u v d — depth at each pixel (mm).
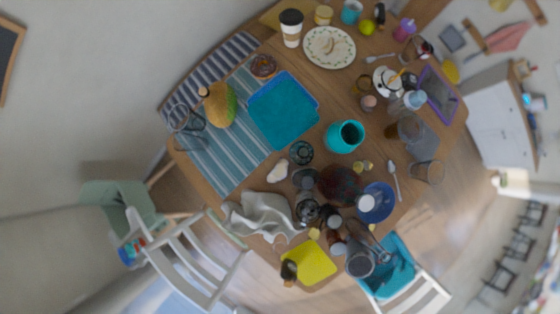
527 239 989
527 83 538
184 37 713
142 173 1268
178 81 945
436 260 1333
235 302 1317
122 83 574
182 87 893
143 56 584
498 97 763
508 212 1338
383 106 628
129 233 620
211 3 651
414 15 1154
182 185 1373
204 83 892
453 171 1372
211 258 706
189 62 898
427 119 626
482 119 1058
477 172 1369
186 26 663
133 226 635
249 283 1337
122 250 598
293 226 583
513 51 532
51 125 258
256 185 618
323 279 603
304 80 632
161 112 898
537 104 454
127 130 811
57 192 382
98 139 610
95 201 577
